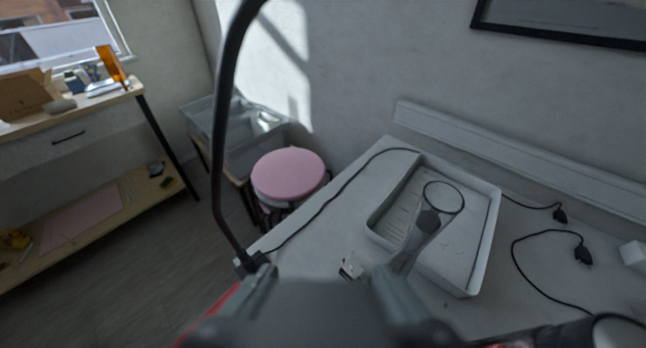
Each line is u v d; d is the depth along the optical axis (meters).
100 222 1.073
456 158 0.617
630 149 0.313
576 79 0.331
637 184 0.315
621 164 0.331
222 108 0.128
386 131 0.773
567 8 0.292
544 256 0.352
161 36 1.271
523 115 0.429
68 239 0.919
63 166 1.136
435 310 0.306
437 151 0.656
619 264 0.317
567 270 0.324
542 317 0.273
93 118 0.800
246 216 1.360
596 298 0.280
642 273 0.297
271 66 1.059
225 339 0.056
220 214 0.238
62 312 0.838
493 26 0.380
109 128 0.865
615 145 0.327
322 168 0.841
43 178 1.075
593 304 0.274
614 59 0.282
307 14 0.732
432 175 0.546
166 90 1.462
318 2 0.671
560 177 0.399
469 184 0.503
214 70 1.616
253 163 1.129
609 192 0.341
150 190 1.288
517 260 0.353
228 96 0.124
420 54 0.540
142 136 1.464
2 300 0.857
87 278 0.983
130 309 0.876
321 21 0.708
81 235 0.998
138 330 0.807
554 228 0.398
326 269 0.380
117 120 0.879
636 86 0.275
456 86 0.515
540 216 0.427
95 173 1.300
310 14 0.723
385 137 0.723
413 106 0.607
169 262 1.088
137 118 0.945
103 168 1.330
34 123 0.642
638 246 0.306
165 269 1.053
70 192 1.216
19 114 0.697
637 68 0.266
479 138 0.504
